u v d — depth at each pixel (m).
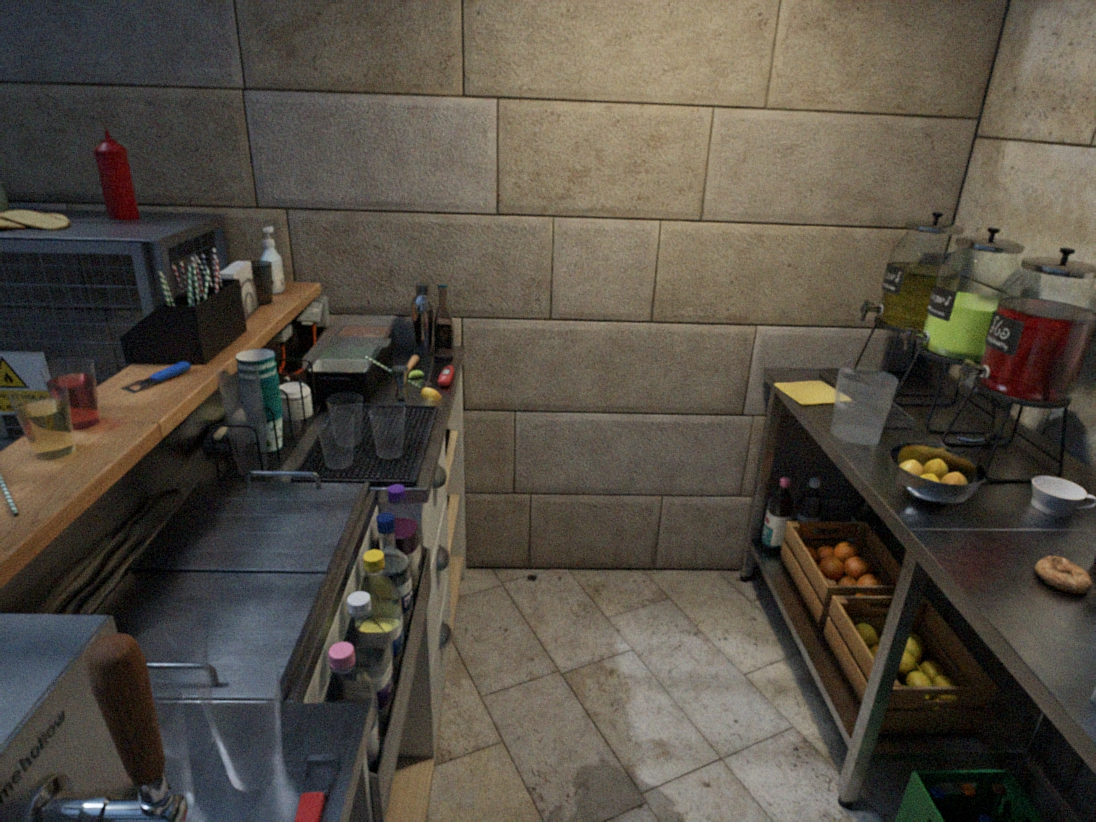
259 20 1.918
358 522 1.330
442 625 1.895
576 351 2.345
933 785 1.640
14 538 0.905
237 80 1.977
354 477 1.468
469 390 2.389
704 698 2.134
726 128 2.075
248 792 0.806
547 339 2.324
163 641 1.015
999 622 1.205
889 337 2.364
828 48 1.996
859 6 1.954
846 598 2.036
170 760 0.841
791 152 2.108
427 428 1.709
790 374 2.317
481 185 2.117
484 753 1.924
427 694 1.688
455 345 2.322
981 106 2.077
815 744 1.990
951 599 1.313
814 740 2.003
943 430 1.927
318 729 0.892
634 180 2.127
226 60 1.955
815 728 2.042
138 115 2.003
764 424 2.481
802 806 1.808
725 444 2.509
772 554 2.496
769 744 1.985
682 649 2.325
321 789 0.805
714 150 2.099
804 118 2.070
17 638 0.549
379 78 1.989
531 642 2.330
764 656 2.307
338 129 2.038
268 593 1.122
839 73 2.023
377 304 2.256
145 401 1.319
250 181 2.089
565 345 2.335
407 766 1.751
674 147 2.092
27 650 0.538
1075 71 1.716
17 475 1.052
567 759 1.916
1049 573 1.302
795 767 1.917
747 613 2.503
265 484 1.422
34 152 2.033
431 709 1.709
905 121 2.083
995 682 1.972
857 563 2.250
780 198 2.163
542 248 2.202
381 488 1.450
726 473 2.558
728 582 2.664
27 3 1.879
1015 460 1.788
